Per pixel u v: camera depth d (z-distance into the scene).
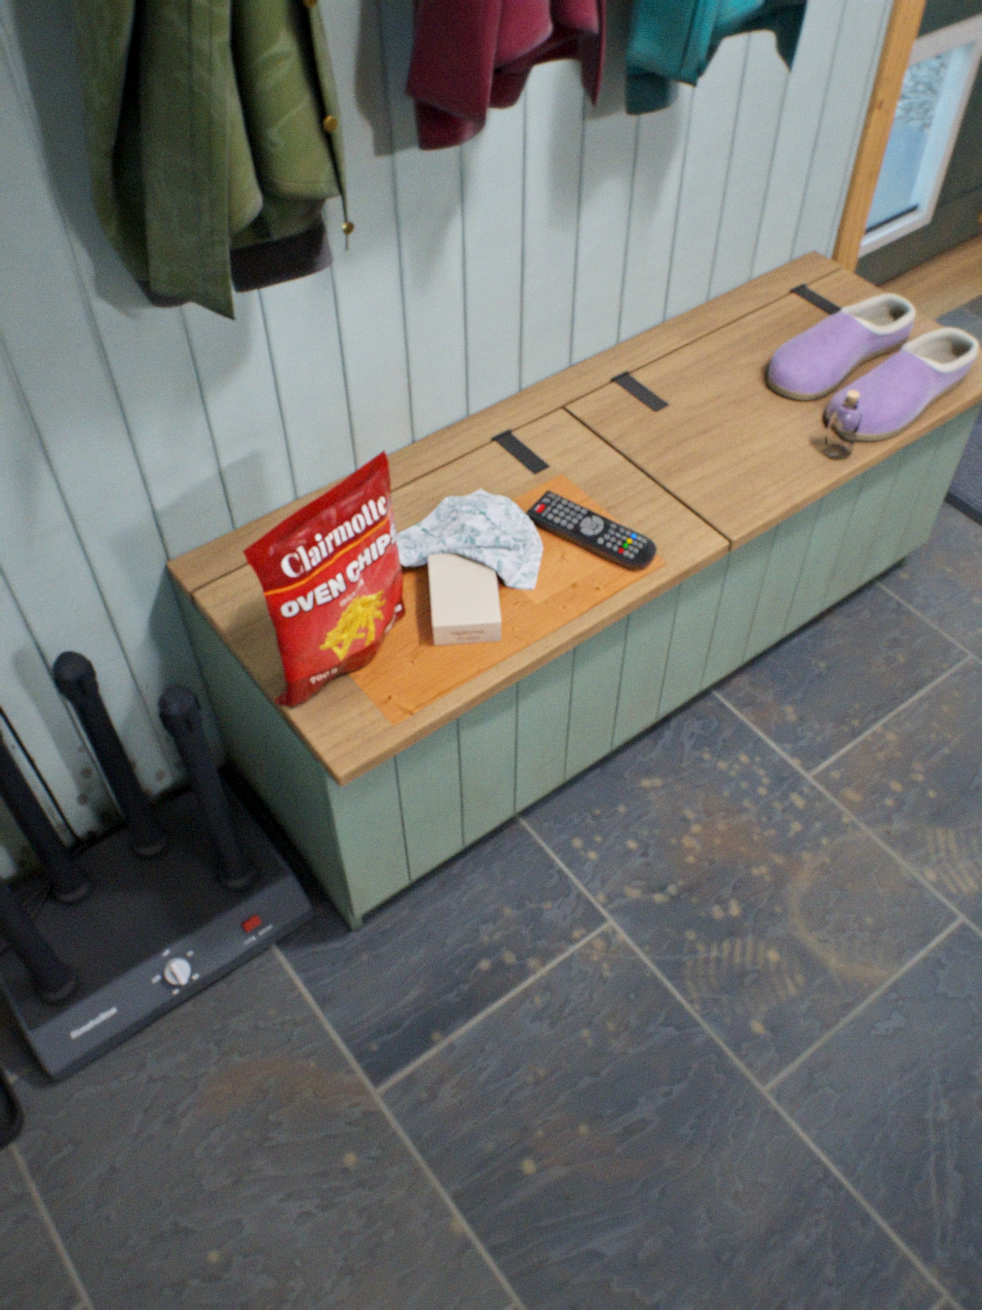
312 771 1.336
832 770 1.803
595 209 1.543
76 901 1.571
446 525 1.478
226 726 1.673
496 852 1.714
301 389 1.425
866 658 1.946
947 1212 1.392
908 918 1.641
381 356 1.472
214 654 1.485
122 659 1.528
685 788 1.784
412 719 1.303
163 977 1.530
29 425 1.222
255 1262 1.362
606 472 1.565
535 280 1.558
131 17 0.879
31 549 1.324
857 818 1.749
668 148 1.555
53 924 1.557
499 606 1.410
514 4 1.041
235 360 1.335
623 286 1.681
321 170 1.028
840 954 1.607
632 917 1.646
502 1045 1.529
